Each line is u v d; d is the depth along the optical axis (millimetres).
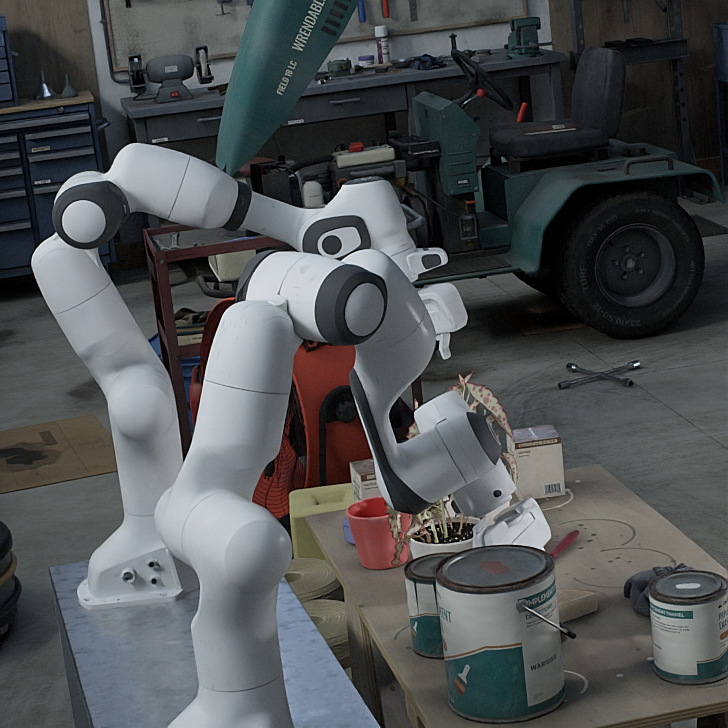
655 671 2514
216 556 2247
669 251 7139
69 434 6747
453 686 2453
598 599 2792
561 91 9336
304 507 4444
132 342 3047
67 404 7184
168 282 5483
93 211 2872
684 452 5768
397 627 2774
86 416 6964
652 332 7180
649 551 2961
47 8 9398
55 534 5675
